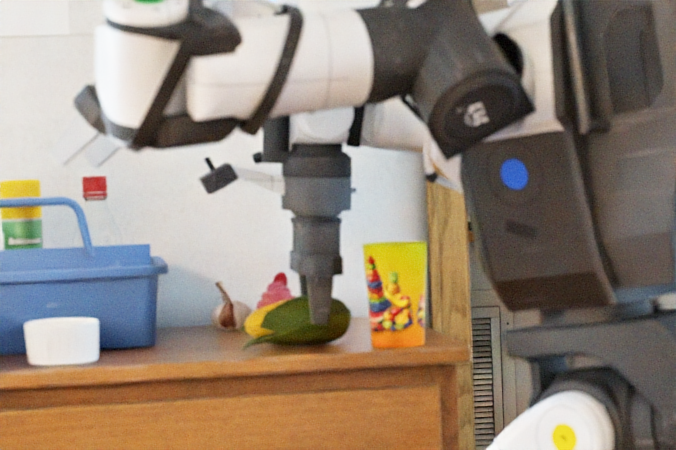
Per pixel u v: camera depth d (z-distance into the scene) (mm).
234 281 2496
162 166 2475
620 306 1733
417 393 2099
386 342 2111
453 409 2127
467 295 2537
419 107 1587
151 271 2193
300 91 1530
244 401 2066
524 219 1705
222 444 2064
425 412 2101
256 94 1514
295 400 2076
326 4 2503
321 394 2080
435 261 2523
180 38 1480
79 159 2456
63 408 2034
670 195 1618
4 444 2025
